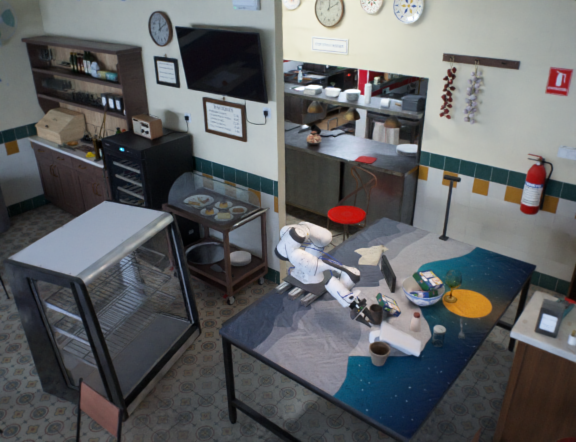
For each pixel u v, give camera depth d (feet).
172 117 16.071
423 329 9.782
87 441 10.556
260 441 10.533
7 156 19.415
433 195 16.571
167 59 15.090
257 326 9.942
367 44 16.132
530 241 15.049
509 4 13.121
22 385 11.995
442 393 8.313
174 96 15.641
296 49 17.935
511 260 11.975
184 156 15.643
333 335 9.670
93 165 17.363
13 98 18.991
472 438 9.729
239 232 15.987
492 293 10.798
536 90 13.464
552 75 13.060
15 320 14.234
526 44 13.212
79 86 18.832
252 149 14.311
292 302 10.630
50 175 19.852
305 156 18.262
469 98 14.694
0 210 18.593
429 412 7.964
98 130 19.076
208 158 15.669
